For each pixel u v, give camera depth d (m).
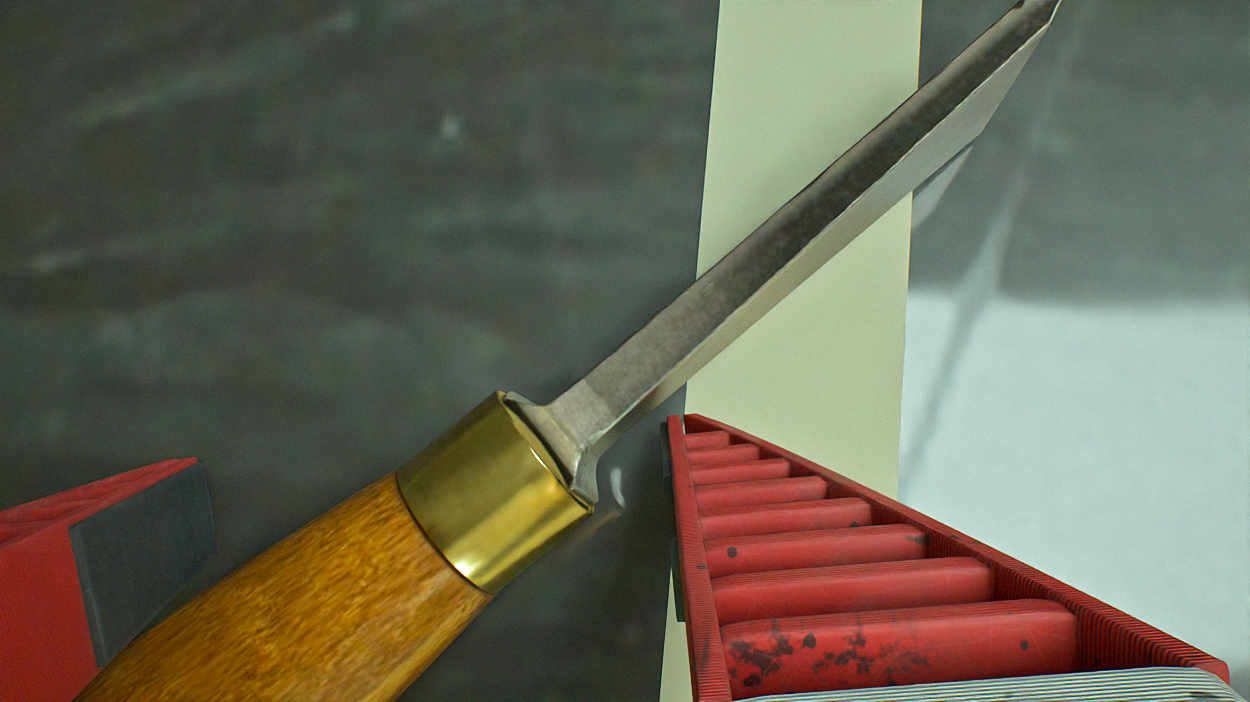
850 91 0.154
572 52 0.161
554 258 0.155
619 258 0.154
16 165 0.170
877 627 0.061
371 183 0.161
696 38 0.159
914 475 0.142
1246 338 0.140
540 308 0.154
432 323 0.155
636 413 0.130
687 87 0.157
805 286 0.149
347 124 0.163
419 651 0.124
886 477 0.143
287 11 0.169
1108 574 0.137
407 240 0.158
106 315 0.163
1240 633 0.134
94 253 0.165
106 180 0.167
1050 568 0.138
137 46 0.171
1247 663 0.133
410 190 0.160
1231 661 0.133
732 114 0.155
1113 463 0.139
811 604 0.070
